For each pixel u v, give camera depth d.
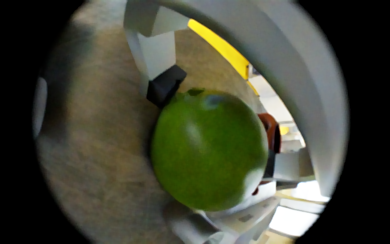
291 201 0.749
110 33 0.054
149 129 0.071
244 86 0.145
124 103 0.063
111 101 0.058
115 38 0.057
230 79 0.126
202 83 0.100
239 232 0.071
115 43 0.057
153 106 0.074
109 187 0.051
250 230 0.116
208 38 1.305
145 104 0.071
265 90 1.667
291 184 0.149
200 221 0.052
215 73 0.111
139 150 0.066
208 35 1.315
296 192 2.820
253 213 0.122
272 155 0.059
